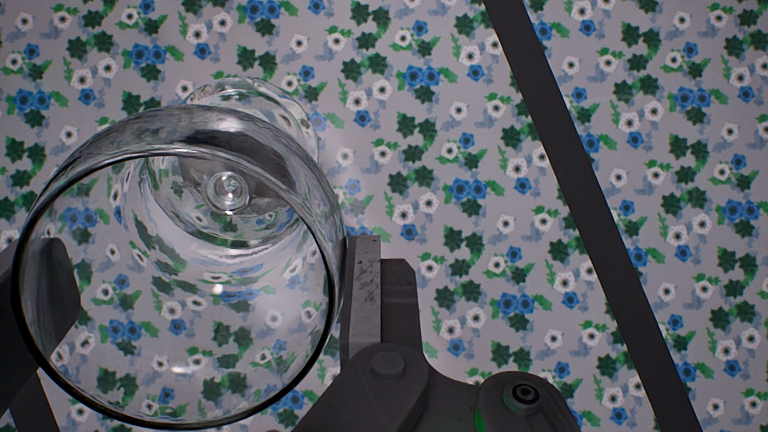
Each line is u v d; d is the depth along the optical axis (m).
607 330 0.438
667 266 0.441
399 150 0.442
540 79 0.445
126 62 0.441
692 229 0.442
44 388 0.431
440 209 0.440
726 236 0.442
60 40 0.441
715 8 0.449
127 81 0.441
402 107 0.443
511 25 0.446
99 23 0.442
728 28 0.449
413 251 0.439
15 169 0.437
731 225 0.443
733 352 0.439
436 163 0.442
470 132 0.443
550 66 0.446
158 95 0.441
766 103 0.447
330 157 0.441
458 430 0.079
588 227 0.441
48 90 0.440
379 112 0.443
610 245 0.441
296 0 0.445
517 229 0.440
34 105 0.439
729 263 0.442
